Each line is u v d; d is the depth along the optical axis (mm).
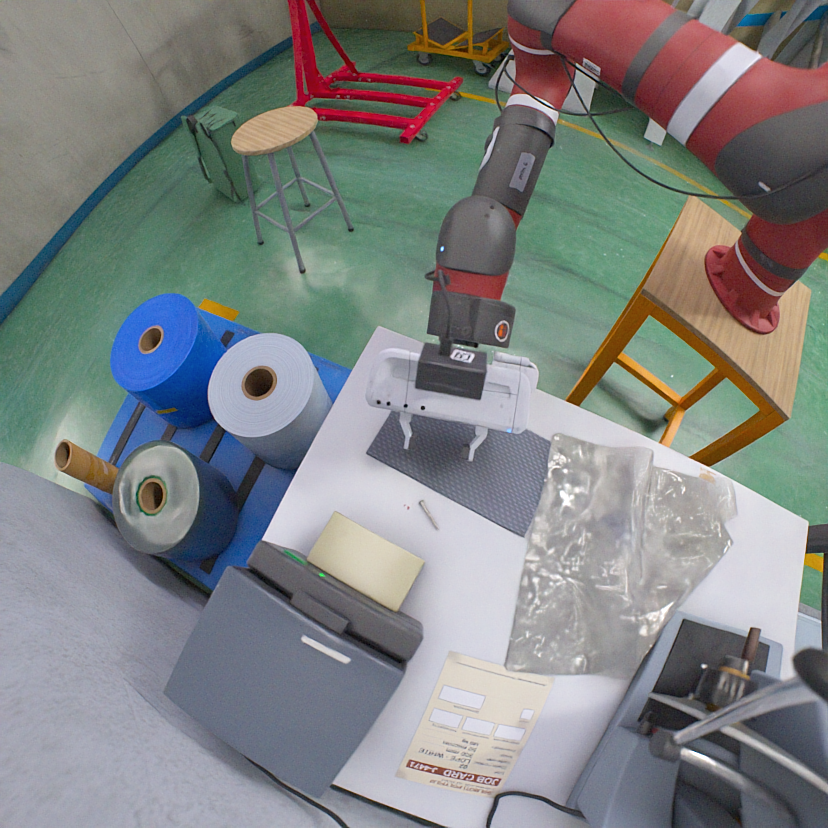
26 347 1669
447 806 428
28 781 288
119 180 2111
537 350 1566
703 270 680
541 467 598
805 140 307
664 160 2048
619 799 347
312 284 1687
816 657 196
